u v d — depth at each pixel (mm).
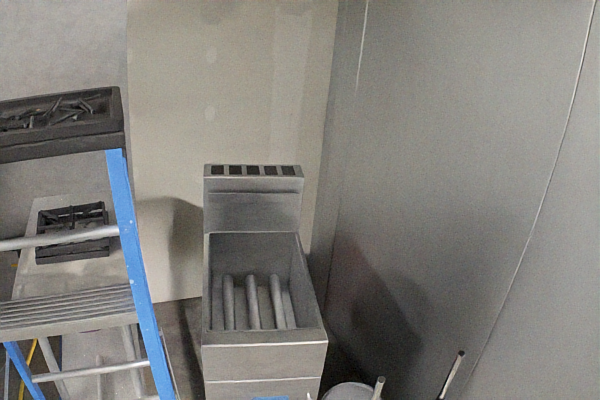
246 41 2174
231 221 1860
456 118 1494
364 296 2284
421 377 1848
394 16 1744
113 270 1593
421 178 1732
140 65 2045
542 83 1116
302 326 1737
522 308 1284
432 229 1700
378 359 2201
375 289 2170
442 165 1601
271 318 1879
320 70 2393
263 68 2278
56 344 2355
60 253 1569
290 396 1529
